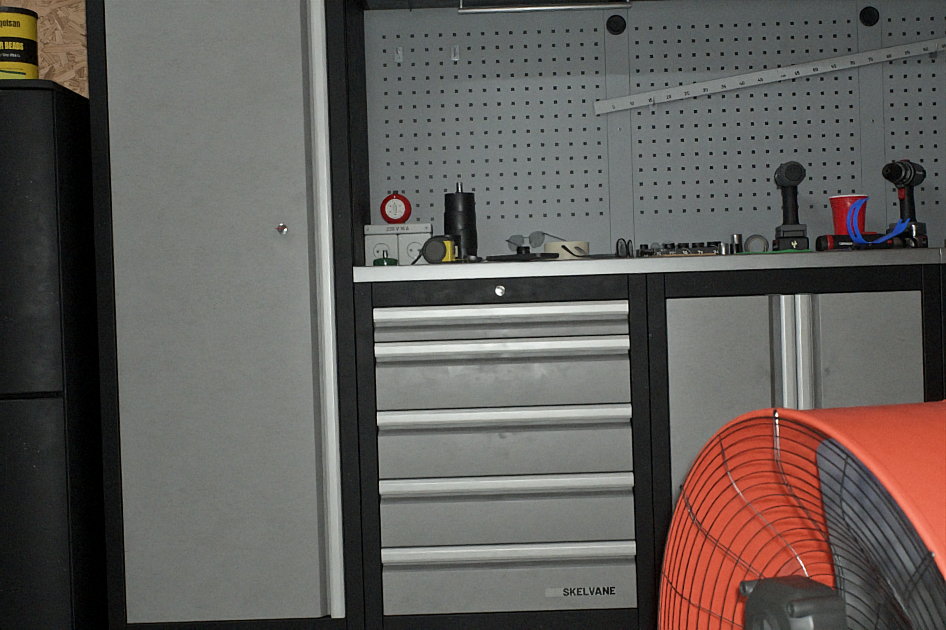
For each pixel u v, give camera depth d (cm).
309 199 264.3
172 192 263.6
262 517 264.5
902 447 94.0
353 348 263.9
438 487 263.1
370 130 306.1
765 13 305.3
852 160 305.7
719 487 128.2
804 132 305.6
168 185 263.6
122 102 263.4
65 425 251.2
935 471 90.8
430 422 263.0
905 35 308.0
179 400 264.2
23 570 247.9
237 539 264.6
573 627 264.5
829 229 305.9
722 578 135.8
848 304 263.2
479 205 306.3
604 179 306.0
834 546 114.3
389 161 306.2
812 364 265.4
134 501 264.6
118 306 264.0
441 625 264.7
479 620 264.6
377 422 263.0
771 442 122.3
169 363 264.1
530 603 264.4
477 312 262.5
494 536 264.3
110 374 264.2
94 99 263.4
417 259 272.7
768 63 305.4
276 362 264.0
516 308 262.5
